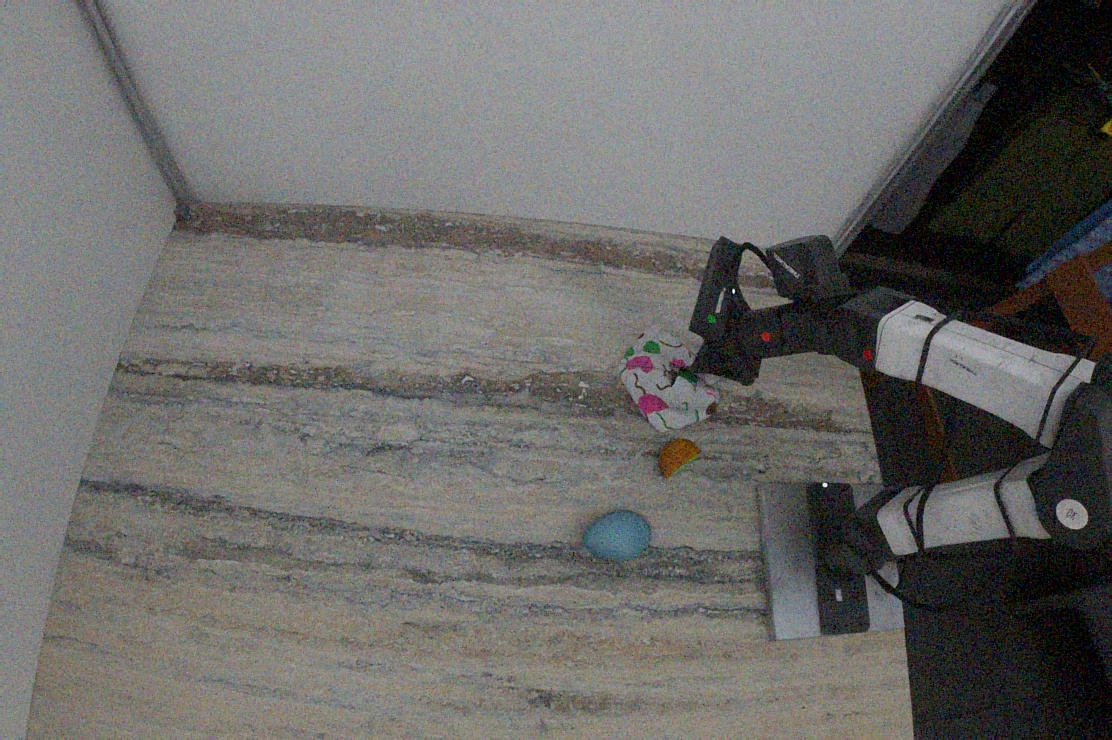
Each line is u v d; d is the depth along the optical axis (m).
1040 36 1.008
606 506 0.701
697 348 0.821
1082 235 1.245
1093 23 0.888
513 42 0.614
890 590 0.562
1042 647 1.376
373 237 0.843
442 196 0.850
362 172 0.802
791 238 0.905
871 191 0.789
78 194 0.573
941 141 1.036
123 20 0.540
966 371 0.407
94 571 0.574
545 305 0.822
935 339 0.427
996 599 1.438
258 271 0.793
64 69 0.502
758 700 0.609
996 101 1.065
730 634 0.643
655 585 0.662
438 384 0.748
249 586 0.601
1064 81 0.875
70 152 0.544
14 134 0.449
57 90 0.499
